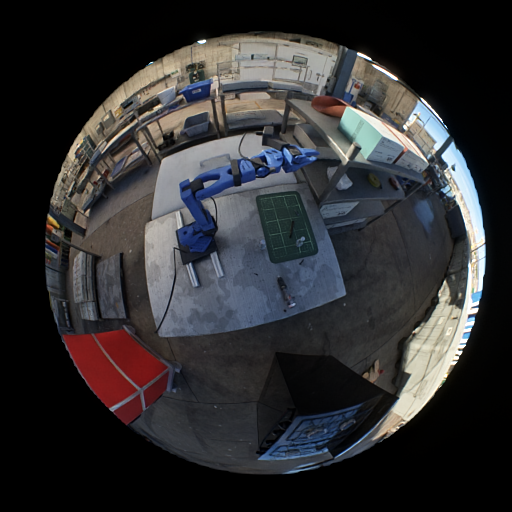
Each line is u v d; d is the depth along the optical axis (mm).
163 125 2023
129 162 1351
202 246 473
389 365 1122
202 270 498
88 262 961
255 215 556
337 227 1325
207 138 1795
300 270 518
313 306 491
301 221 558
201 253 485
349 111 298
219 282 493
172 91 677
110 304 1044
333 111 422
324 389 547
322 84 1757
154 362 836
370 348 1213
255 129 1887
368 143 326
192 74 1308
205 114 1495
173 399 895
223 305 476
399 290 1400
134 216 1424
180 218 516
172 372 911
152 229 520
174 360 1082
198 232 440
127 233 1364
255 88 960
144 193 1510
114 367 364
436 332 620
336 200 648
